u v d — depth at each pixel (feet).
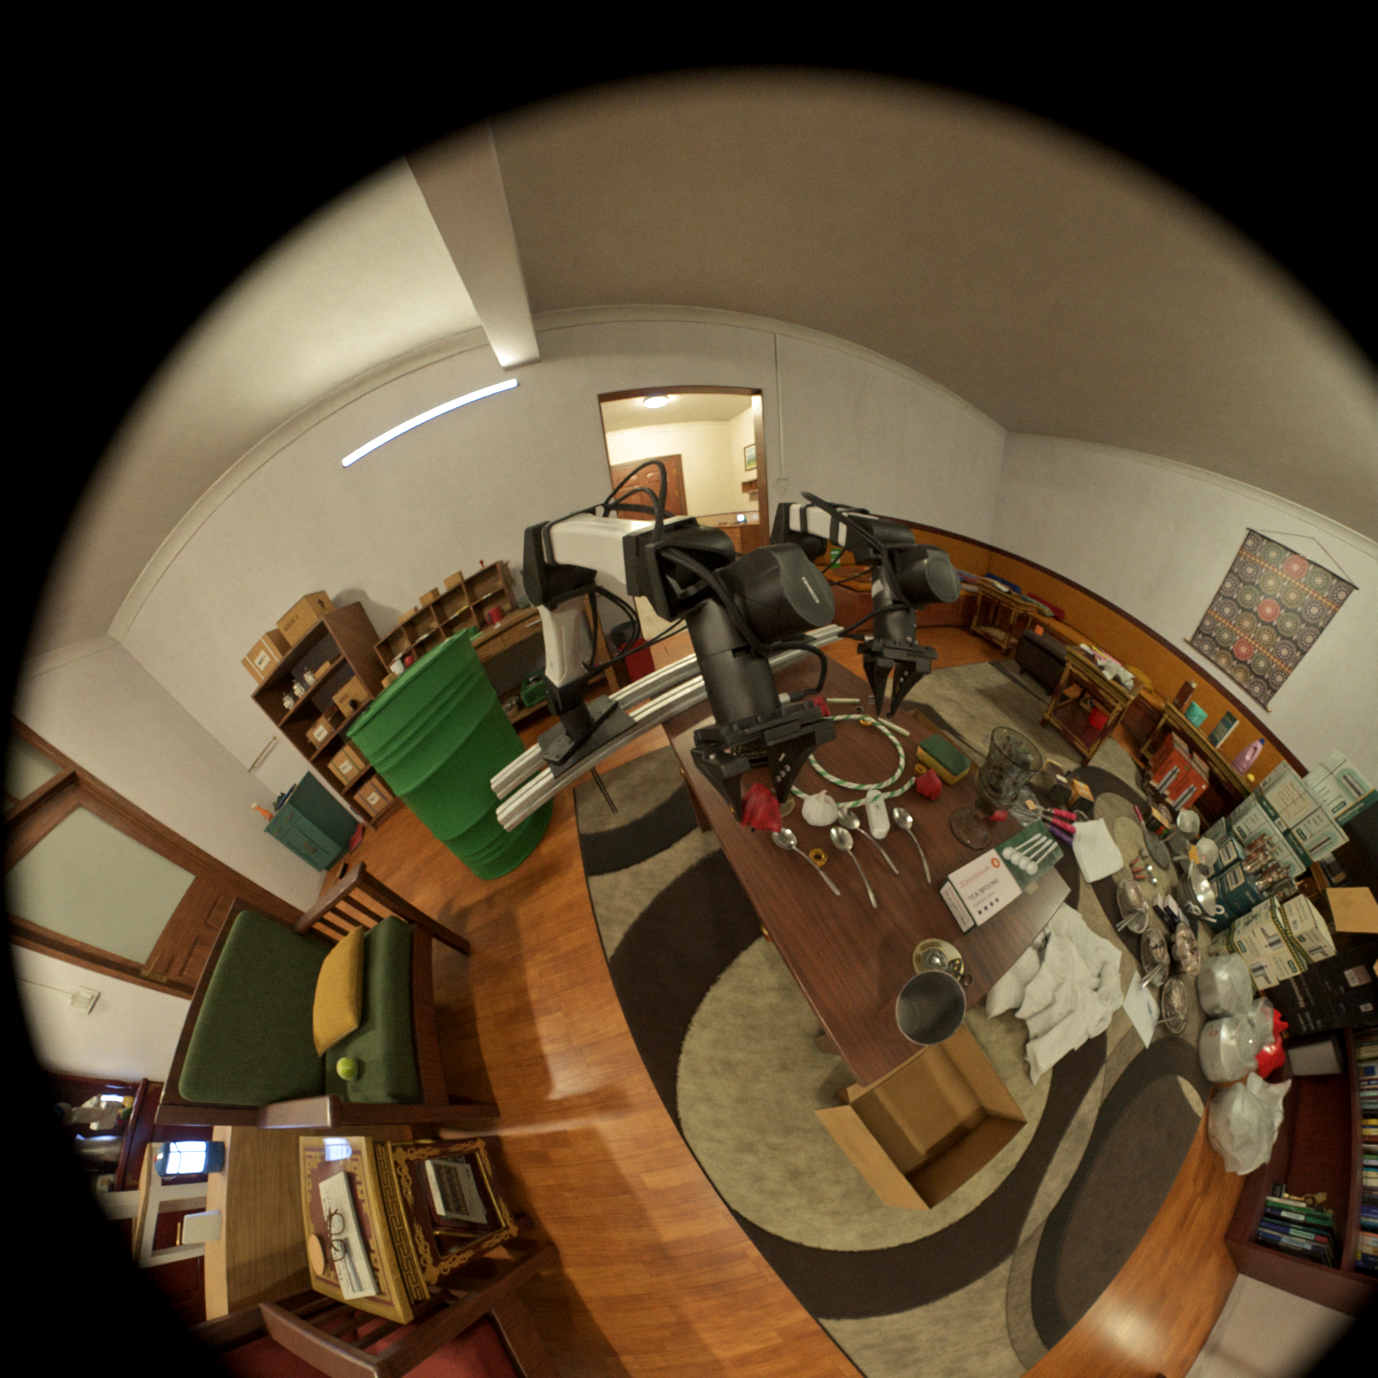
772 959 3.036
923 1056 2.340
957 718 5.126
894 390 2.755
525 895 3.477
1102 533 3.691
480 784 2.806
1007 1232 0.869
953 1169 1.360
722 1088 2.312
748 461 7.955
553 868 3.706
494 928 3.186
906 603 0.977
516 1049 2.337
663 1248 1.160
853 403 3.174
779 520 1.310
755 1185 1.692
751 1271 1.038
